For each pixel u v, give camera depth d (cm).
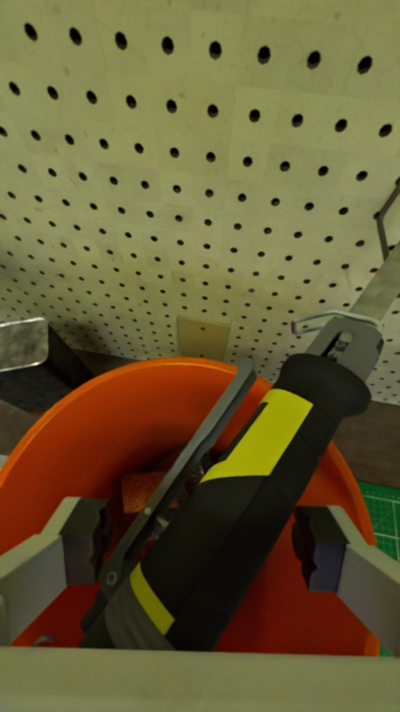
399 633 6.7
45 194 24.2
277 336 37.6
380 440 48.1
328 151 17.6
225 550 7.7
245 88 15.7
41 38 15.3
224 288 30.9
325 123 16.4
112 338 47.2
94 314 41.1
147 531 10.0
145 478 37.5
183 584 7.5
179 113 17.2
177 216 24.3
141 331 43.2
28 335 34.0
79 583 8.1
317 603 20.9
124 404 26.8
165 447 42.1
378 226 20.0
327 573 8.1
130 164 20.6
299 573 24.7
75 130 19.2
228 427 32.8
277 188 20.2
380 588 7.0
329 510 9.0
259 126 17.1
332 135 16.8
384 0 12.2
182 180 20.9
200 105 16.7
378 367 40.0
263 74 15.0
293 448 8.9
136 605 7.5
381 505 43.6
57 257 31.3
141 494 35.5
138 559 39.3
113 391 24.2
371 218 20.9
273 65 14.6
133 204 23.5
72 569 8.0
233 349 43.0
